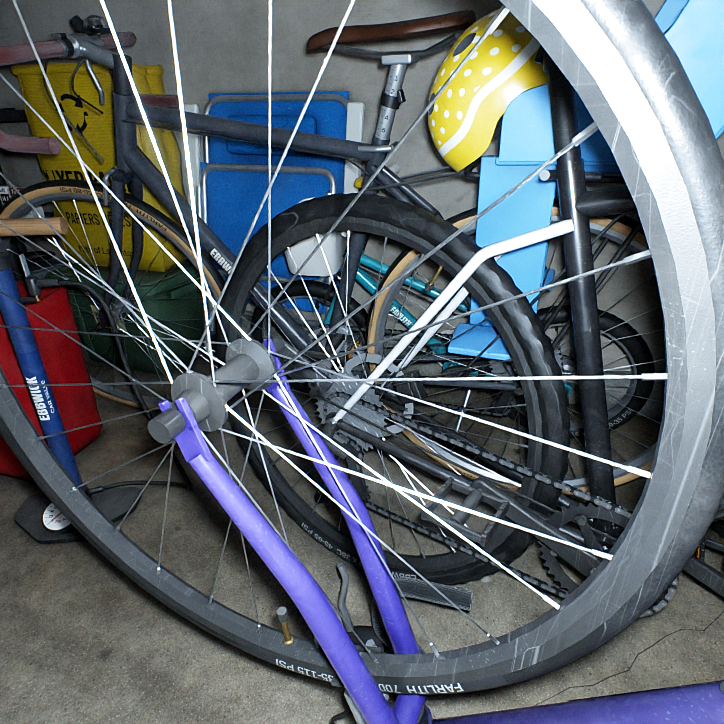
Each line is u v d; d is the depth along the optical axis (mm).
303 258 1224
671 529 292
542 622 372
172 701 775
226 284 325
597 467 658
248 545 1053
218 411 362
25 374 981
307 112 1464
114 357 1778
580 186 574
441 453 1205
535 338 652
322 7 1353
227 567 1003
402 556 931
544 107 651
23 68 1471
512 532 766
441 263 701
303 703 772
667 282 243
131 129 1037
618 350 1450
